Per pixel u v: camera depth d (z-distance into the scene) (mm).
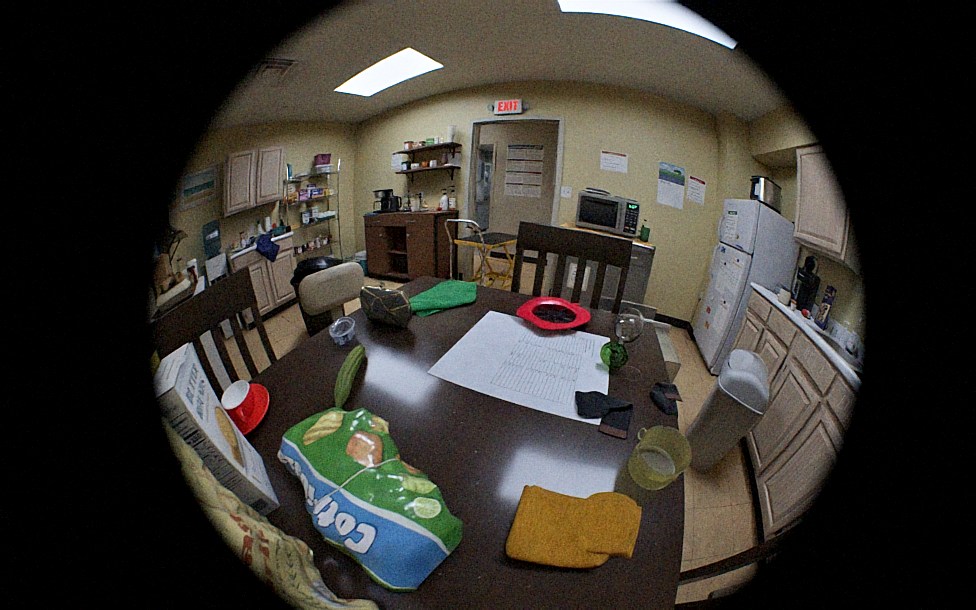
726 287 1501
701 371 1705
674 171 1776
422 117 2370
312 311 802
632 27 535
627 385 489
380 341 578
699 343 1911
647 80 1203
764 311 980
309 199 2331
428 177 2746
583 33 778
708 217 1817
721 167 1435
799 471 296
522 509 243
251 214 1636
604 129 1858
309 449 206
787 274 991
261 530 59
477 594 141
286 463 197
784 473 393
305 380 411
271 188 1635
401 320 623
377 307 618
